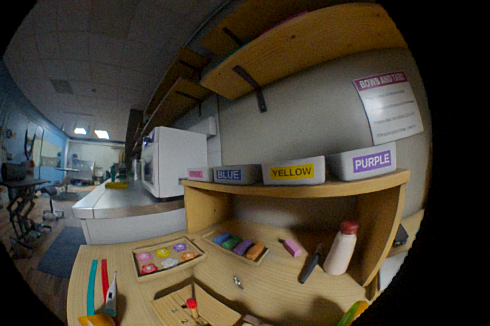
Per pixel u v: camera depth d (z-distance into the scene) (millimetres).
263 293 88
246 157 466
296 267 121
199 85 608
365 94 114
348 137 181
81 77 1162
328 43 134
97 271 88
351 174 75
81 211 177
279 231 286
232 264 185
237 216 466
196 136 503
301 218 267
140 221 290
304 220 257
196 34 982
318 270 83
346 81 162
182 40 1154
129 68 1449
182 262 192
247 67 319
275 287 93
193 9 714
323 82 229
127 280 104
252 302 75
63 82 982
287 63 271
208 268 178
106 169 5169
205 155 520
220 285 126
